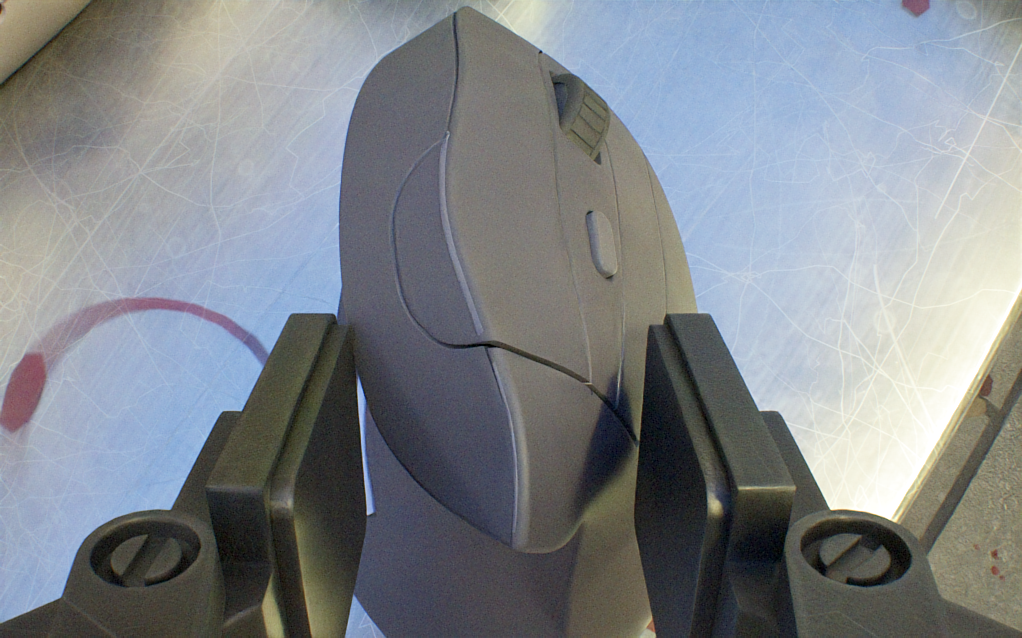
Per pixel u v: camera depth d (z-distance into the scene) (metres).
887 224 0.166
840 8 0.174
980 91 0.168
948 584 0.959
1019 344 1.001
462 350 0.096
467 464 0.094
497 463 0.091
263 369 0.095
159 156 0.182
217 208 0.179
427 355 0.100
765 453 0.080
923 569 0.067
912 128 0.168
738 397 0.090
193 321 0.175
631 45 0.177
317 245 0.175
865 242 0.165
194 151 0.182
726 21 0.176
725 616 0.077
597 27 0.178
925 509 0.979
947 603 0.071
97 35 0.190
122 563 0.069
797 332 0.164
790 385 0.162
